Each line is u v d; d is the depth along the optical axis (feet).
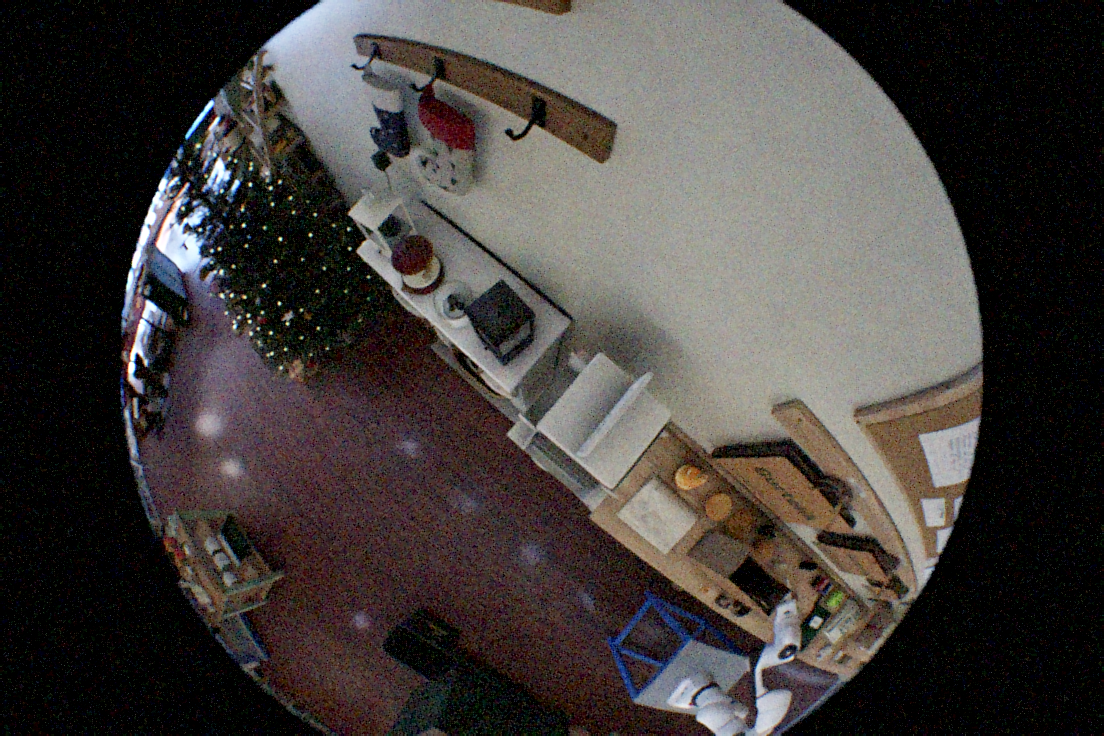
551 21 1.010
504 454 6.897
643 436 2.042
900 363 1.087
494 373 3.447
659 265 2.006
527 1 0.877
